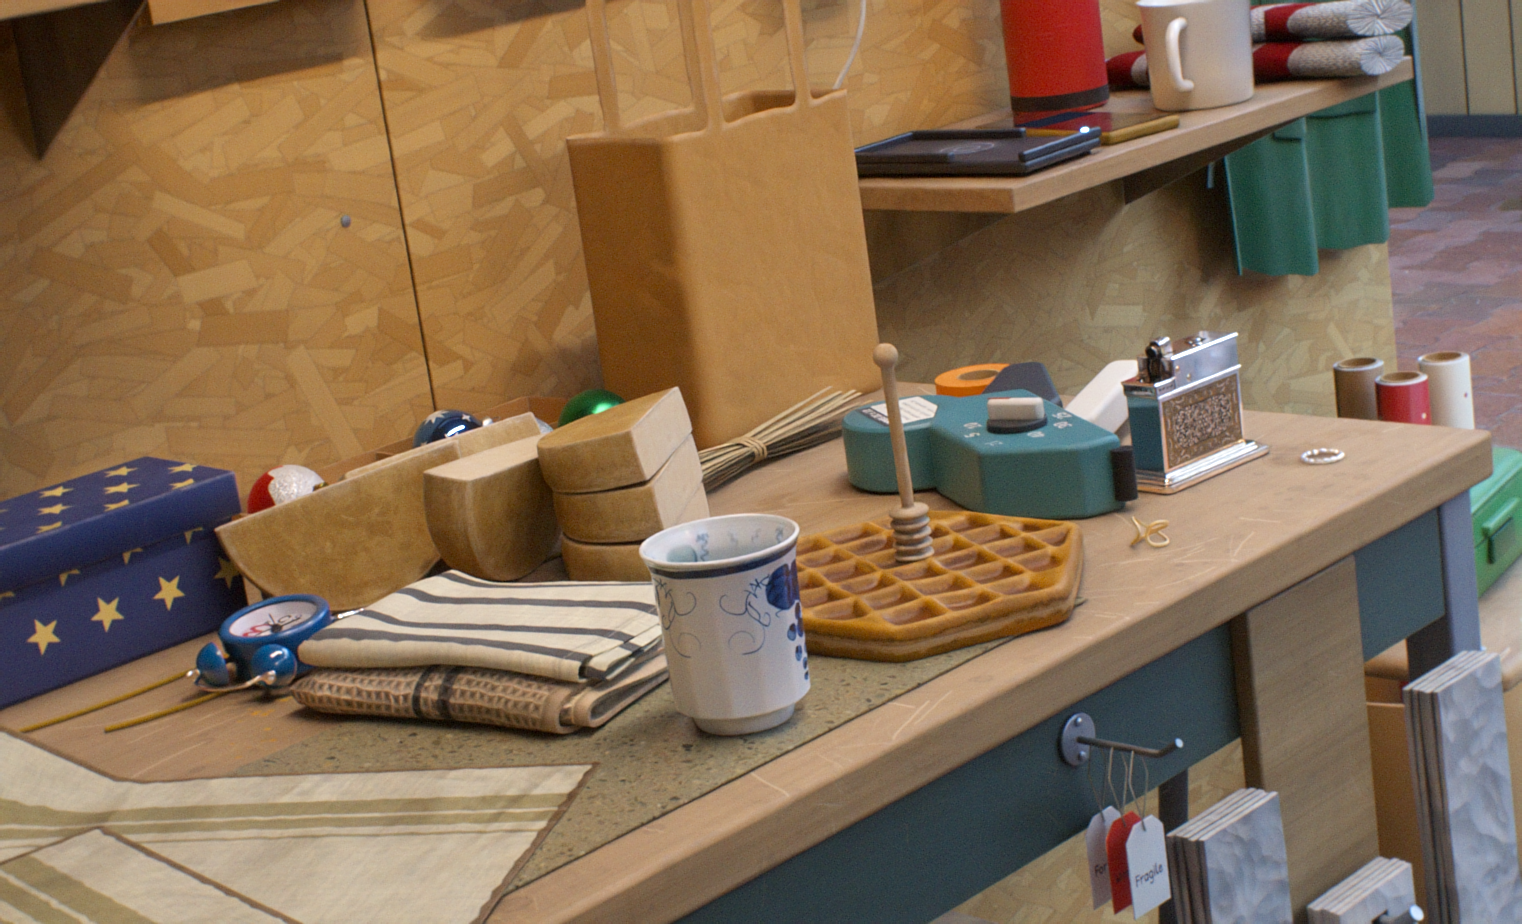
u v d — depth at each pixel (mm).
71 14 1480
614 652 1241
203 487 1447
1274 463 1493
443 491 1409
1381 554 1457
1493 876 1486
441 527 1420
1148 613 1285
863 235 1770
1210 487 1466
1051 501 1442
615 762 1180
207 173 1630
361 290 1719
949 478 1502
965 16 2109
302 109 1675
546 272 1827
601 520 1408
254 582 1441
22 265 1548
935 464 1520
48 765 1237
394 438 1748
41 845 1177
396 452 1691
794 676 1185
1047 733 1263
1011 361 2184
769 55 1960
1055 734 1268
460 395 1783
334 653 1287
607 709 1233
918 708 1197
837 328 1760
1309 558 1379
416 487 1453
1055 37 2047
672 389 1506
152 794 1222
